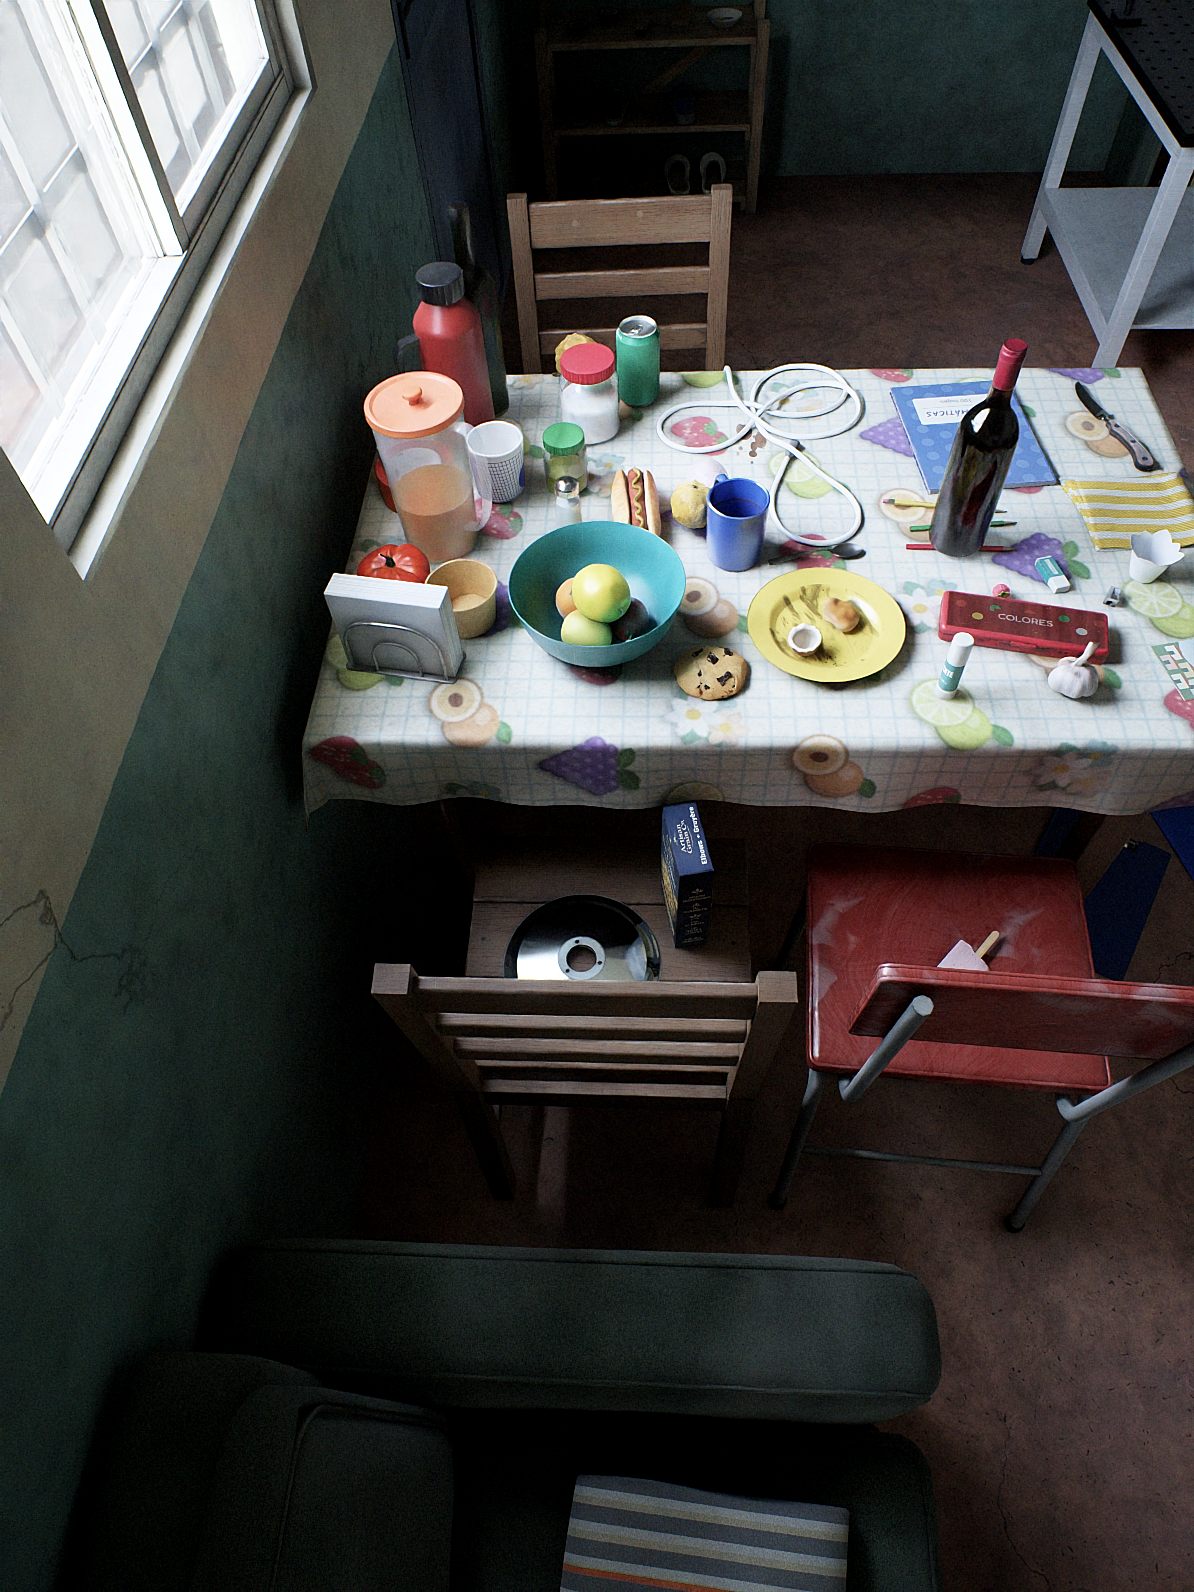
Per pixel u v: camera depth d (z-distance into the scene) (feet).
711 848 4.965
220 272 3.790
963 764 4.075
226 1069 3.820
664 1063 3.851
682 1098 4.370
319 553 4.826
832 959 4.621
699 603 4.471
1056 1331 5.029
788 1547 3.311
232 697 3.852
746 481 4.447
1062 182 11.285
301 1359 3.457
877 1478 3.610
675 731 4.087
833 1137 5.618
